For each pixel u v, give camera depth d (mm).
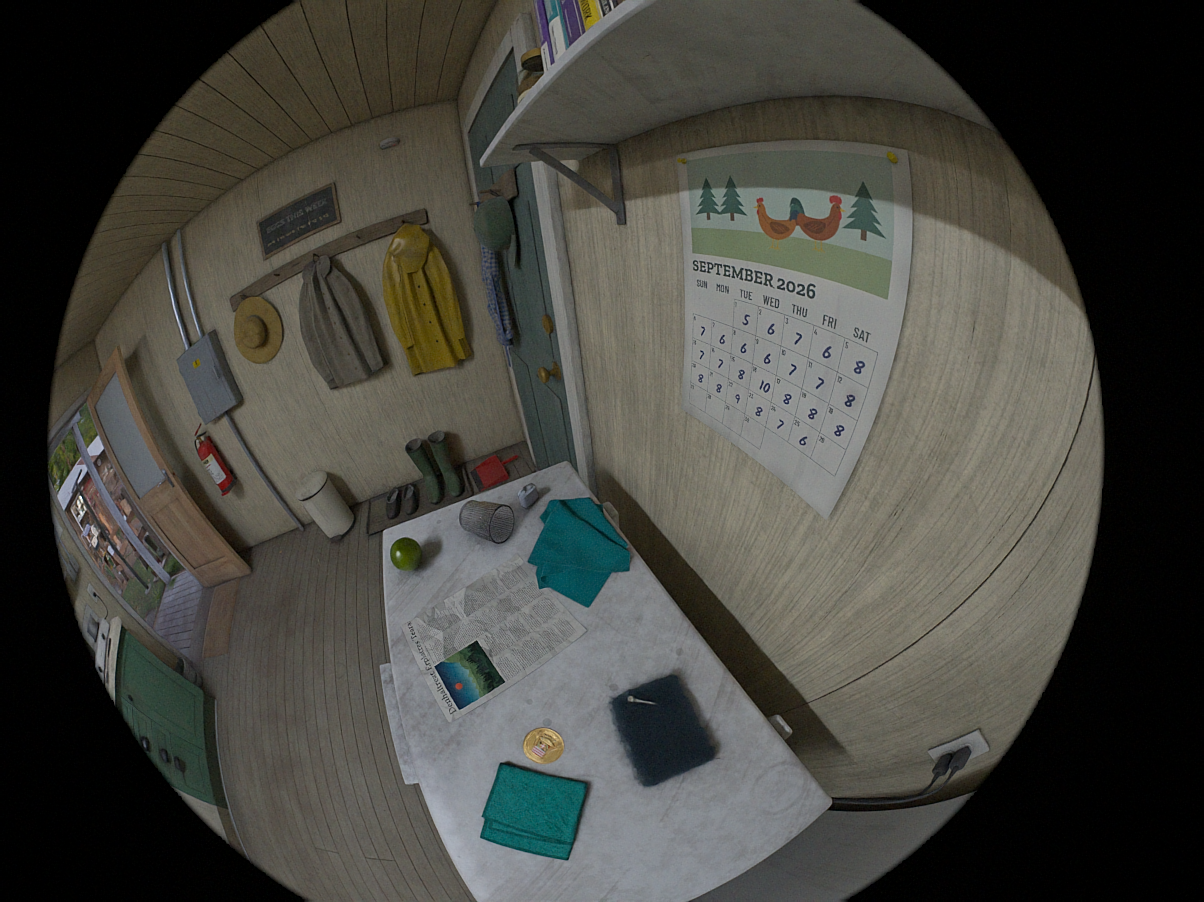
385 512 1967
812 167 166
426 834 484
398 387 1814
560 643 468
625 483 900
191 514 1080
